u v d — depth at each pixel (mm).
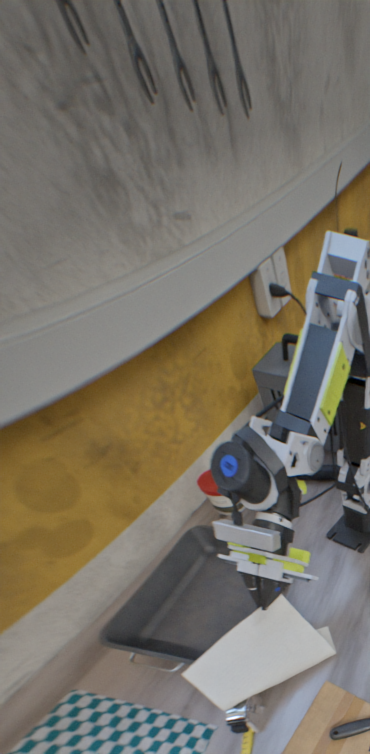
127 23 574
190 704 544
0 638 530
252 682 469
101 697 551
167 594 651
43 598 563
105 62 580
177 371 714
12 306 488
